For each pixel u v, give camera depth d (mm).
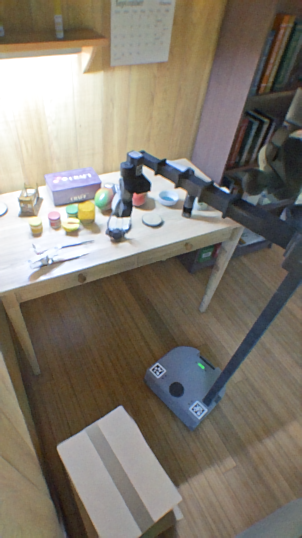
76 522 1253
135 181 999
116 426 1050
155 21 1228
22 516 610
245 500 1321
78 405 1561
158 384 1491
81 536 1225
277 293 817
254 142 1579
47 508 986
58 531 1072
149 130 1567
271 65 1292
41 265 1145
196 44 1362
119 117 1454
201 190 872
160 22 1238
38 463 1128
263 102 1697
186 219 1374
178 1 1218
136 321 1910
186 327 1894
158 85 1422
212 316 1954
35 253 1198
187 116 1600
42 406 1552
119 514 892
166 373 1518
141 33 1238
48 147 1417
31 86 1218
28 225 1309
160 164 960
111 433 1034
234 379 1682
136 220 1357
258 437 1490
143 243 1258
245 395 1624
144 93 1422
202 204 1394
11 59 1024
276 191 585
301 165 562
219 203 855
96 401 1577
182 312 1968
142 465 975
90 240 1244
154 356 1756
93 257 1195
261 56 1219
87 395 1597
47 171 1499
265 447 1462
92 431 1036
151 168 993
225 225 1355
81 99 1328
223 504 1310
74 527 1242
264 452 1448
